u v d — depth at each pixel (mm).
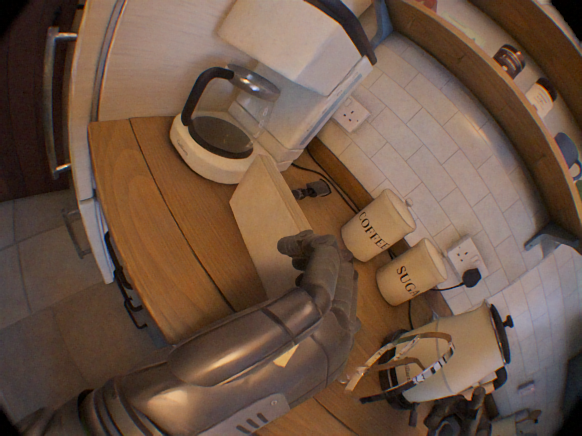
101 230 509
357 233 440
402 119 493
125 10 135
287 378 65
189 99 238
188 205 286
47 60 103
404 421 240
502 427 243
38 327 391
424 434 232
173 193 280
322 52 198
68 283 621
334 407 213
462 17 254
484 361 170
